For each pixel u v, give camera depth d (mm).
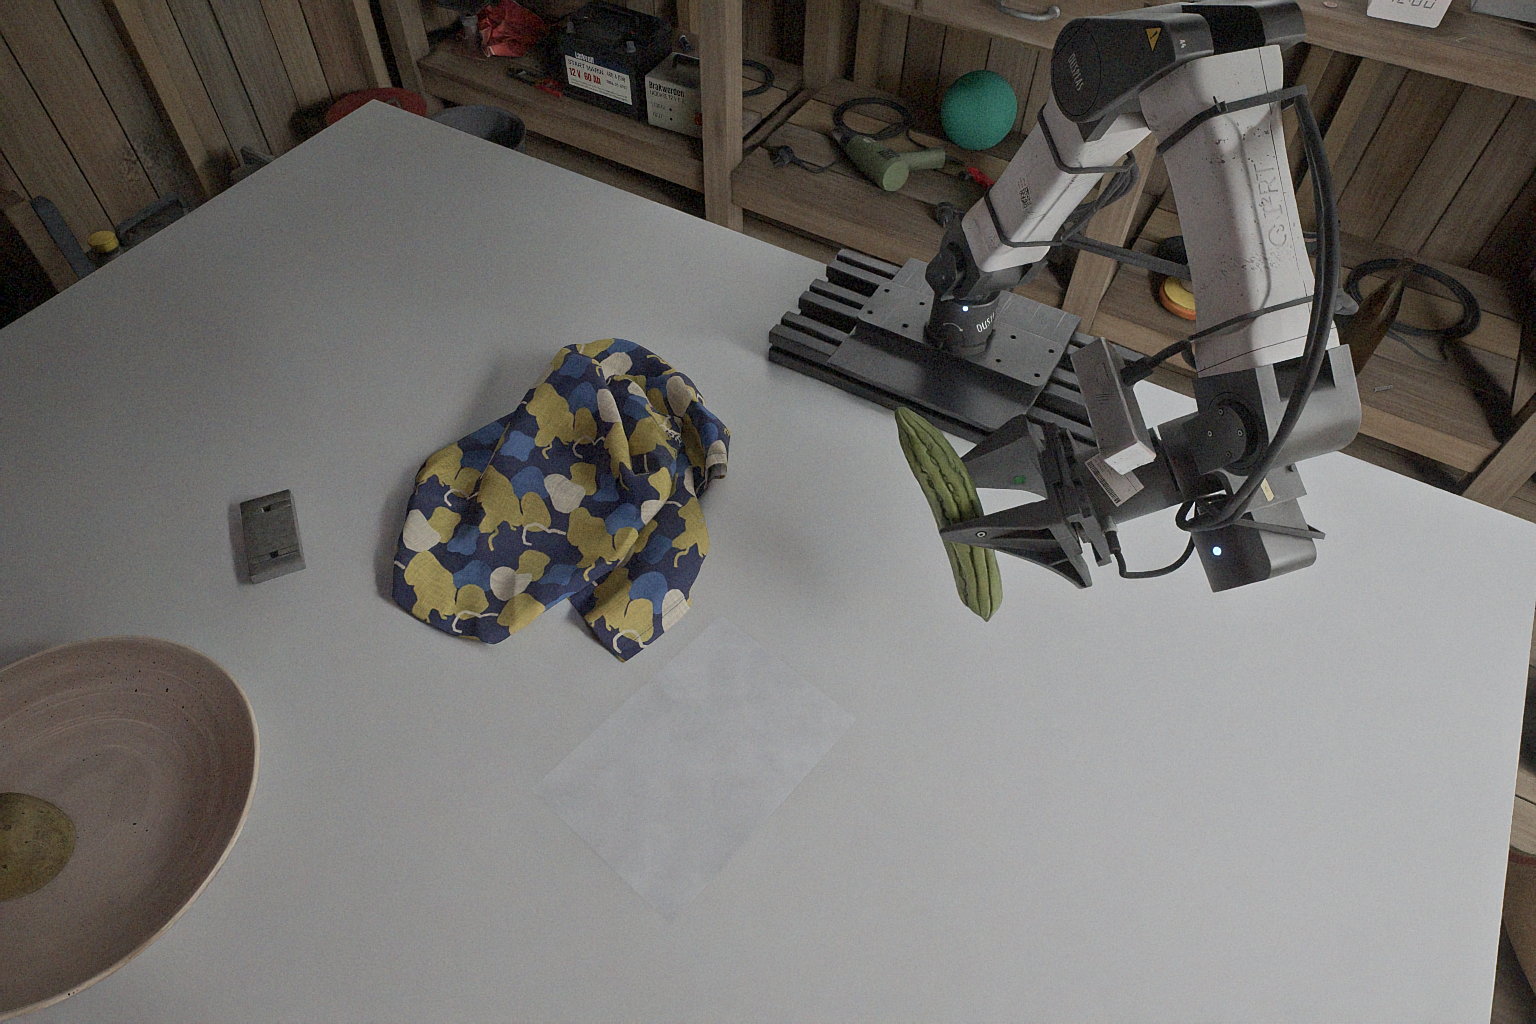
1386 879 714
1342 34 1504
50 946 662
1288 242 576
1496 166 2095
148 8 2195
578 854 719
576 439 926
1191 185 597
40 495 923
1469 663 826
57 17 2049
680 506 879
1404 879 714
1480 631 846
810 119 2534
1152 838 731
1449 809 747
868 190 2340
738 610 852
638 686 805
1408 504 934
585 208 1216
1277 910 699
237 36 2397
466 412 996
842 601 859
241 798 704
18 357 1039
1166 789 754
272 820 732
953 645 832
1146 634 841
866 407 1006
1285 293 576
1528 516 2026
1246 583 642
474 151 1292
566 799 744
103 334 1063
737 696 799
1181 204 610
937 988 665
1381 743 780
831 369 1017
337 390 1014
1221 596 866
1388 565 889
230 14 2360
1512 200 2122
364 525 905
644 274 1137
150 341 1057
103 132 2221
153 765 750
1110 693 805
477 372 1032
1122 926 691
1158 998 662
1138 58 582
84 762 752
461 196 1229
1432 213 2221
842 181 2362
